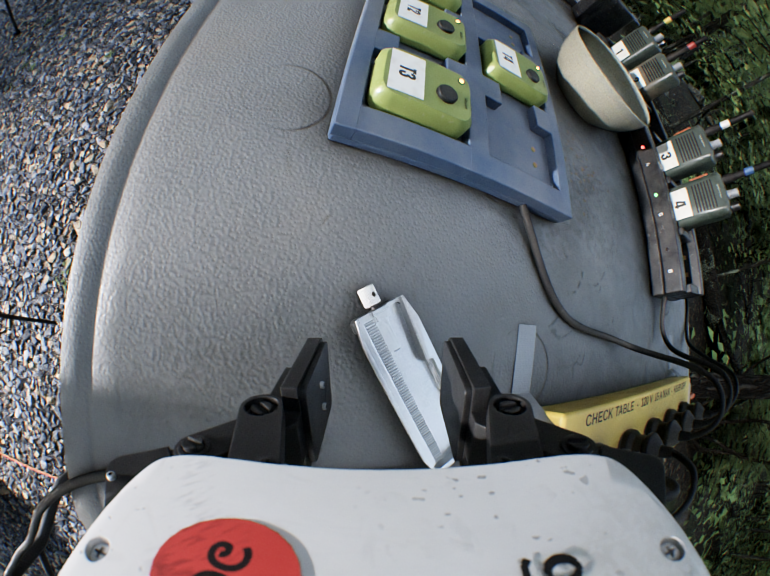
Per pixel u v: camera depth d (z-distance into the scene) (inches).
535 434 2.58
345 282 6.84
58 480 12.74
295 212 6.67
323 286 6.66
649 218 12.54
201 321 5.64
